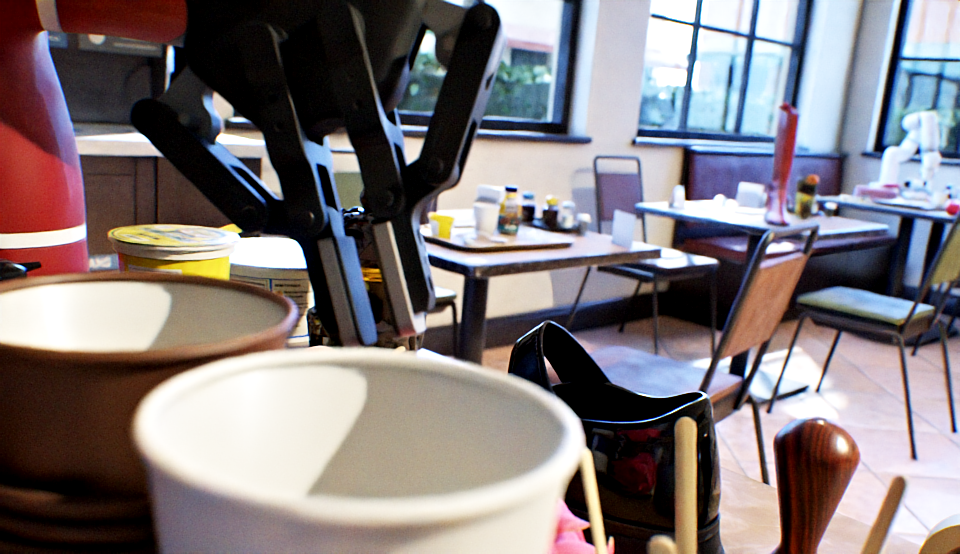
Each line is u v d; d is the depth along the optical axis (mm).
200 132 298
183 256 647
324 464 183
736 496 555
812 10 5518
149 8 637
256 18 287
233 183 291
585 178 4209
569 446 141
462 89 281
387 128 286
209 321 252
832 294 3389
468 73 280
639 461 426
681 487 275
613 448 432
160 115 292
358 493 186
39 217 714
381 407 184
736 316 1831
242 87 289
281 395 177
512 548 130
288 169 287
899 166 5721
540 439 164
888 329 3095
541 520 135
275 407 176
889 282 4796
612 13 4078
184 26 656
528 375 470
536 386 466
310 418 181
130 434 187
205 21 289
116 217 2167
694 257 3998
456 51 280
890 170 5040
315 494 183
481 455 178
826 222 3533
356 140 281
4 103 679
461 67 280
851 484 2807
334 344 687
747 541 497
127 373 182
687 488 275
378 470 185
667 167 4657
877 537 244
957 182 5484
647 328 4598
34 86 697
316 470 183
